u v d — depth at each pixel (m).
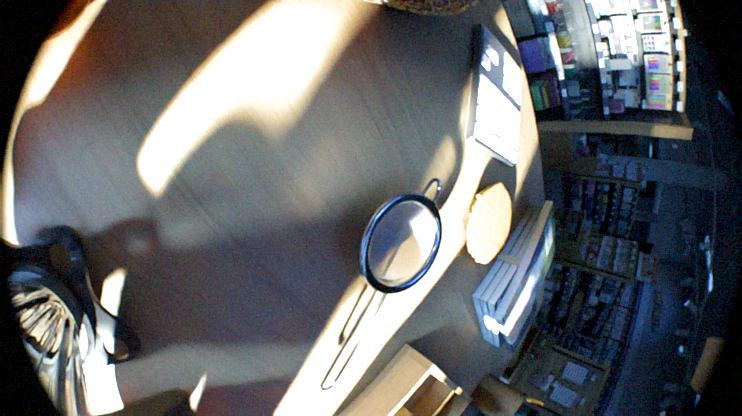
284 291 0.147
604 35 0.846
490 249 0.278
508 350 0.513
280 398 0.155
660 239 3.676
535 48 1.056
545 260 0.358
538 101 1.277
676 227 3.299
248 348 0.136
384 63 0.160
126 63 0.070
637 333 3.046
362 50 0.148
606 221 3.464
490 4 0.235
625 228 3.125
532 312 0.546
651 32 0.604
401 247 0.202
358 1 0.137
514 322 0.314
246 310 0.133
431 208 0.181
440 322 0.265
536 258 0.313
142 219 0.091
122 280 0.086
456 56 0.206
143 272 0.094
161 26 0.075
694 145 2.692
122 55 0.067
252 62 0.110
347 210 0.165
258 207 0.129
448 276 0.255
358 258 0.155
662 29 0.510
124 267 0.087
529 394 1.616
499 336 0.319
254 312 0.136
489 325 0.317
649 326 2.985
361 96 0.155
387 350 0.218
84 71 0.056
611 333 3.381
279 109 0.126
